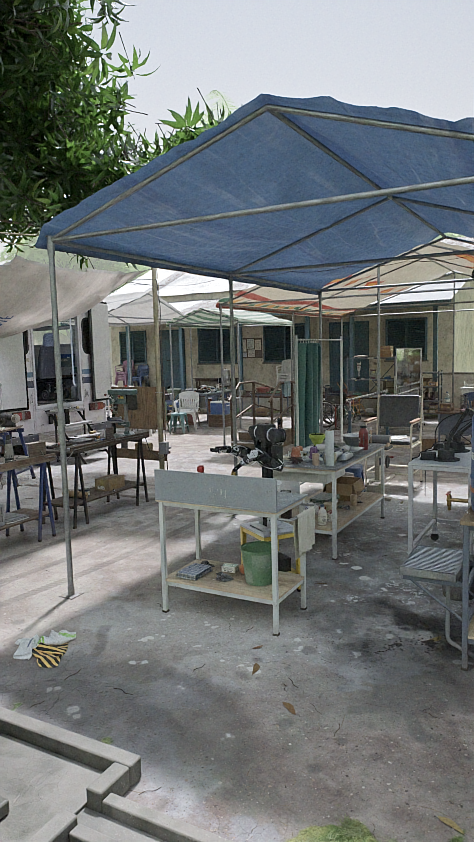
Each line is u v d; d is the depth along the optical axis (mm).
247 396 18857
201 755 2819
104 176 7964
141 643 3913
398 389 14045
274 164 4296
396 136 3515
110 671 3581
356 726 3003
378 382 9909
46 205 8312
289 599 4534
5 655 3808
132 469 9746
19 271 5943
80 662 3695
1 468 5616
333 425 14570
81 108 8995
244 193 4573
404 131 3414
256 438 4653
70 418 11109
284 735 2947
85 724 3079
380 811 2455
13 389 9890
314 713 3117
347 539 5912
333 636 3938
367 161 4328
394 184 5148
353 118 3317
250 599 4028
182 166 4004
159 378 7567
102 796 2457
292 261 6911
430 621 4102
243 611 4348
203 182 4263
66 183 8201
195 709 3180
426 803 2491
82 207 4224
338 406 14074
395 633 3958
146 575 5101
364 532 6120
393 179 4784
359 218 6267
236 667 3587
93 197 4149
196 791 2592
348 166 4724
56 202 8440
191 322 15496
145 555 5604
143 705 3229
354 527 6298
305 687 3357
